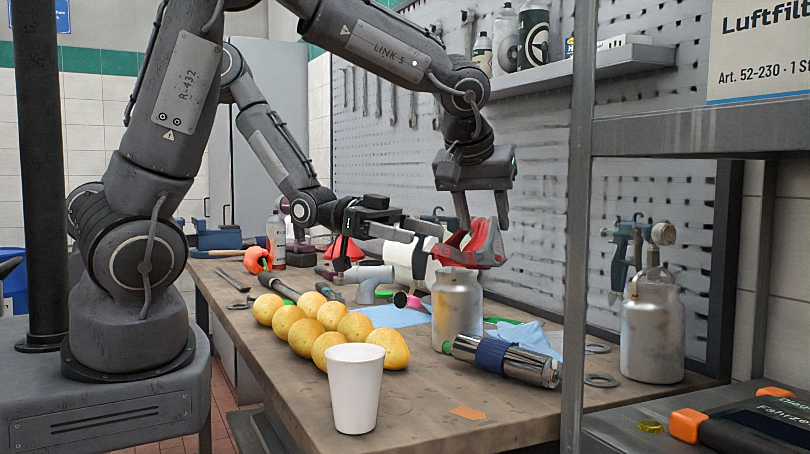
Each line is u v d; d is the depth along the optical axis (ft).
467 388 3.026
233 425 7.942
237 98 3.480
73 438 2.214
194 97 2.101
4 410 2.103
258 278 5.765
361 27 2.216
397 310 4.710
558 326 4.255
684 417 2.292
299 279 6.038
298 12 2.148
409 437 2.465
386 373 3.242
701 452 2.217
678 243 3.387
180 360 2.474
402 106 6.637
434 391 2.981
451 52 5.616
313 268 6.725
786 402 2.456
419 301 4.753
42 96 2.649
